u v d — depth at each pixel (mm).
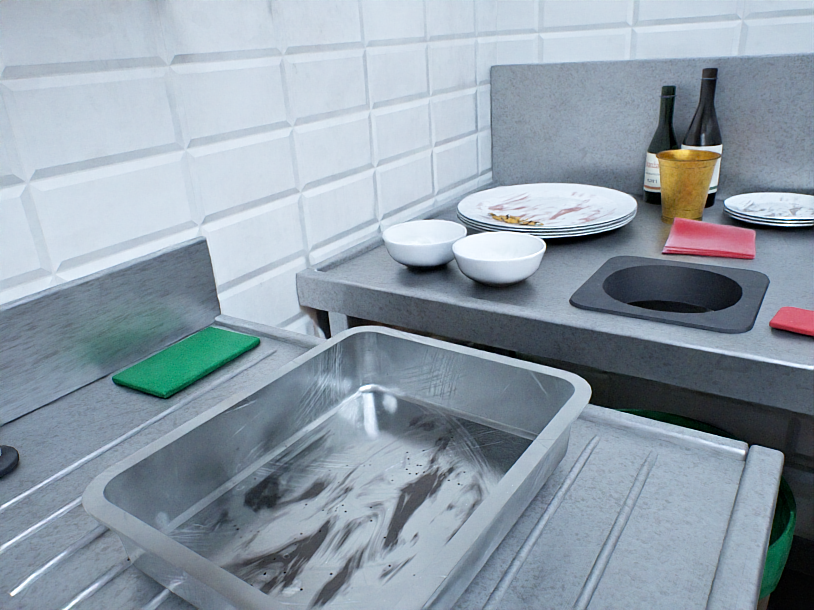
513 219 1189
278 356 786
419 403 653
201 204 863
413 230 1101
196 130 838
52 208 701
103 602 453
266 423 582
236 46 871
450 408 636
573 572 451
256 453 576
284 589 444
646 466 543
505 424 603
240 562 469
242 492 542
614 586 438
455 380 624
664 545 469
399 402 658
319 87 1017
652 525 488
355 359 673
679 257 1020
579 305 862
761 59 1190
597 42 1369
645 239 1112
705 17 1250
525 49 1456
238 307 947
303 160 1013
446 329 902
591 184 1438
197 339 824
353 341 668
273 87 937
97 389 738
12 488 579
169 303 823
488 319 858
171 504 509
